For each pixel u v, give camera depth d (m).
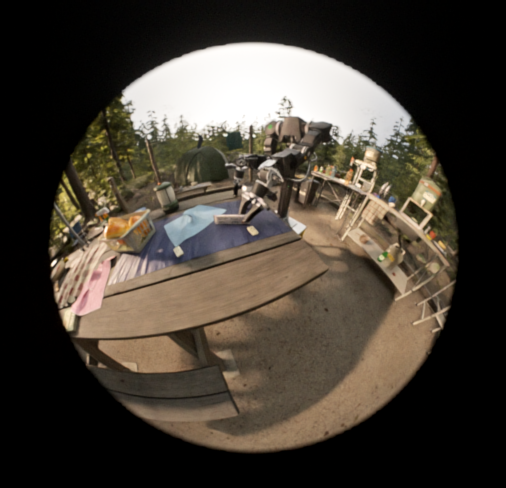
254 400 0.378
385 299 0.801
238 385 0.460
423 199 0.380
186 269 0.296
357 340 0.597
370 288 0.937
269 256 0.337
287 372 0.524
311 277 0.287
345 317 0.770
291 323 0.794
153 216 0.527
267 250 0.366
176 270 0.291
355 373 0.397
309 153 0.344
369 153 0.826
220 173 3.516
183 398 0.180
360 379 0.341
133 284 0.239
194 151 3.144
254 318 0.831
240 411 0.309
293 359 0.591
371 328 0.633
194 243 0.366
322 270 0.301
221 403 0.195
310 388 0.408
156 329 0.173
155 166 1.382
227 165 0.505
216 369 0.302
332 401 0.282
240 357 0.613
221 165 3.394
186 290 0.252
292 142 0.452
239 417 0.271
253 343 0.691
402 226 0.626
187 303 0.229
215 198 0.644
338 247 1.414
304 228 0.897
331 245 1.431
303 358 0.588
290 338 0.709
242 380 0.489
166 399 0.151
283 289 0.265
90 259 0.259
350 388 0.316
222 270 0.300
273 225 0.446
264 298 0.249
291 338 0.709
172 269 0.292
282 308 0.888
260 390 0.435
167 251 0.339
